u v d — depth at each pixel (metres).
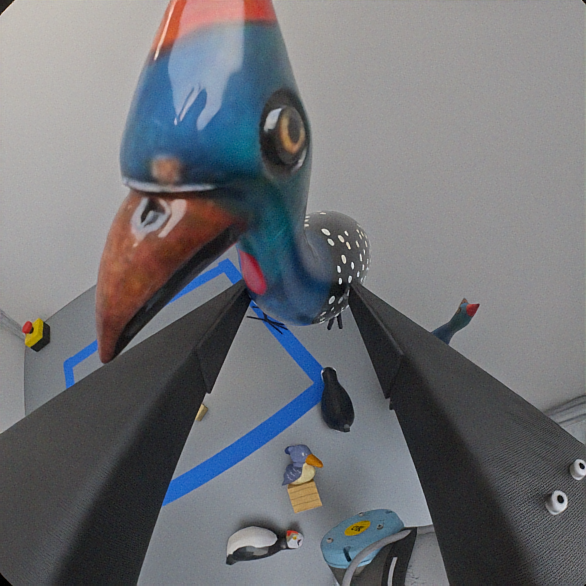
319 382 0.395
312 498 0.240
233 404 0.364
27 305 0.359
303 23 0.213
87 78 0.195
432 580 0.055
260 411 0.359
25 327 0.326
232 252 0.607
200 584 0.144
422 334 0.053
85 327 0.434
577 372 0.157
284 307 0.078
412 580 0.064
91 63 0.177
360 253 0.111
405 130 0.245
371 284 0.491
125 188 0.440
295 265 0.062
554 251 0.158
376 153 0.306
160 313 0.476
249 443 0.323
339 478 0.288
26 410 0.259
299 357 0.426
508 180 0.173
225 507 0.249
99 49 0.164
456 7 0.075
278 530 0.230
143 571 0.134
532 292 0.204
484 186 0.204
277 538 0.205
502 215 0.202
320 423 0.349
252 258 0.055
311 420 0.352
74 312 0.459
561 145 0.097
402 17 0.126
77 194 0.351
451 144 0.208
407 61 0.172
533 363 0.229
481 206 0.221
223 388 0.381
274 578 0.170
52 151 0.242
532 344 0.224
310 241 0.088
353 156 0.344
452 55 0.128
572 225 0.125
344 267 0.098
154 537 0.188
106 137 0.322
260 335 0.453
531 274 0.197
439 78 0.161
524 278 0.208
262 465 0.301
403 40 0.152
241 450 0.314
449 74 0.148
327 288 0.088
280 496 0.269
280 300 0.072
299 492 0.245
